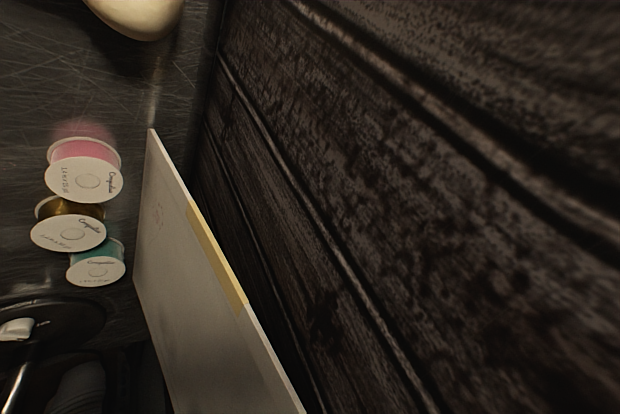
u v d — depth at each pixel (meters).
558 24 0.110
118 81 0.353
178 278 0.375
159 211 0.401
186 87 0.385
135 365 1.081
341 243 0.197
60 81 0.336
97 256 0.452
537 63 0.113
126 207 0.462
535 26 0.114
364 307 0.181
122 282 0.561
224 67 0.377
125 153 0.408
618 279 0.097
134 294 0.595
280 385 0.229
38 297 0.512
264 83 0.289
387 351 0.167
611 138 0.099
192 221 0.322
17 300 0.502
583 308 0.103
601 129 0.100
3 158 0.367
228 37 0.367
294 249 0.245
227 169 0.370
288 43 0.254
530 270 0.113
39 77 0.331
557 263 0.107
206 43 0.363
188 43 0.355
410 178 0.154
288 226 0.253
